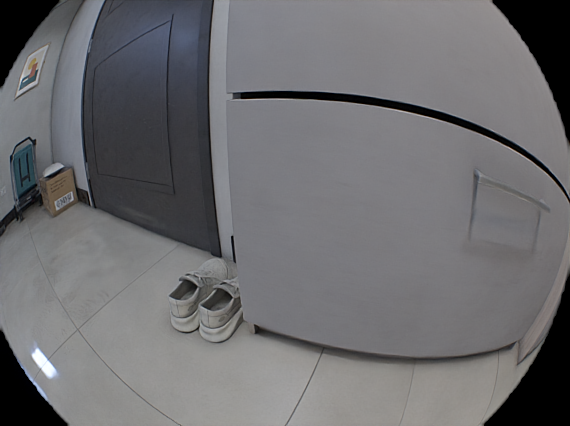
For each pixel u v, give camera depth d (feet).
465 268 0.867
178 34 1.827
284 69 0.886
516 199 0.616
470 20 0.363
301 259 1.220
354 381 1.304
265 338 1.740
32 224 3.050
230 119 1.071
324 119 0.915
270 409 1.135
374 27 0.660
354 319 1.246
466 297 0.904
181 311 1.670
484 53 0.436
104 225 3.270
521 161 0.539
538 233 0.536
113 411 0.745
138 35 1.970
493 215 0.719
